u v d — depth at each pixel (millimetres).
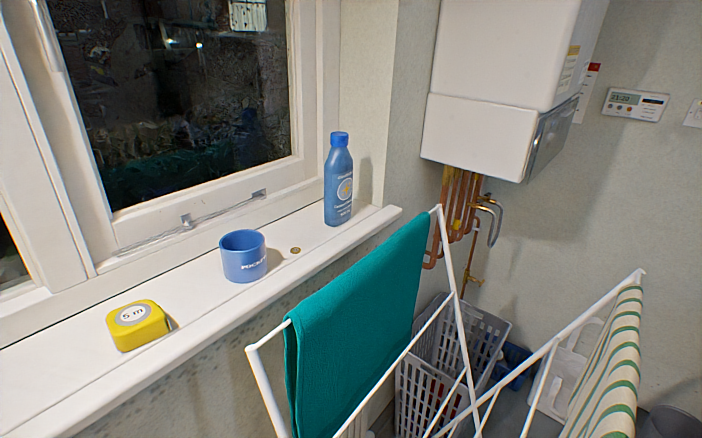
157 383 574
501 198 1663
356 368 712
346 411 732
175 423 631
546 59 770
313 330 531
